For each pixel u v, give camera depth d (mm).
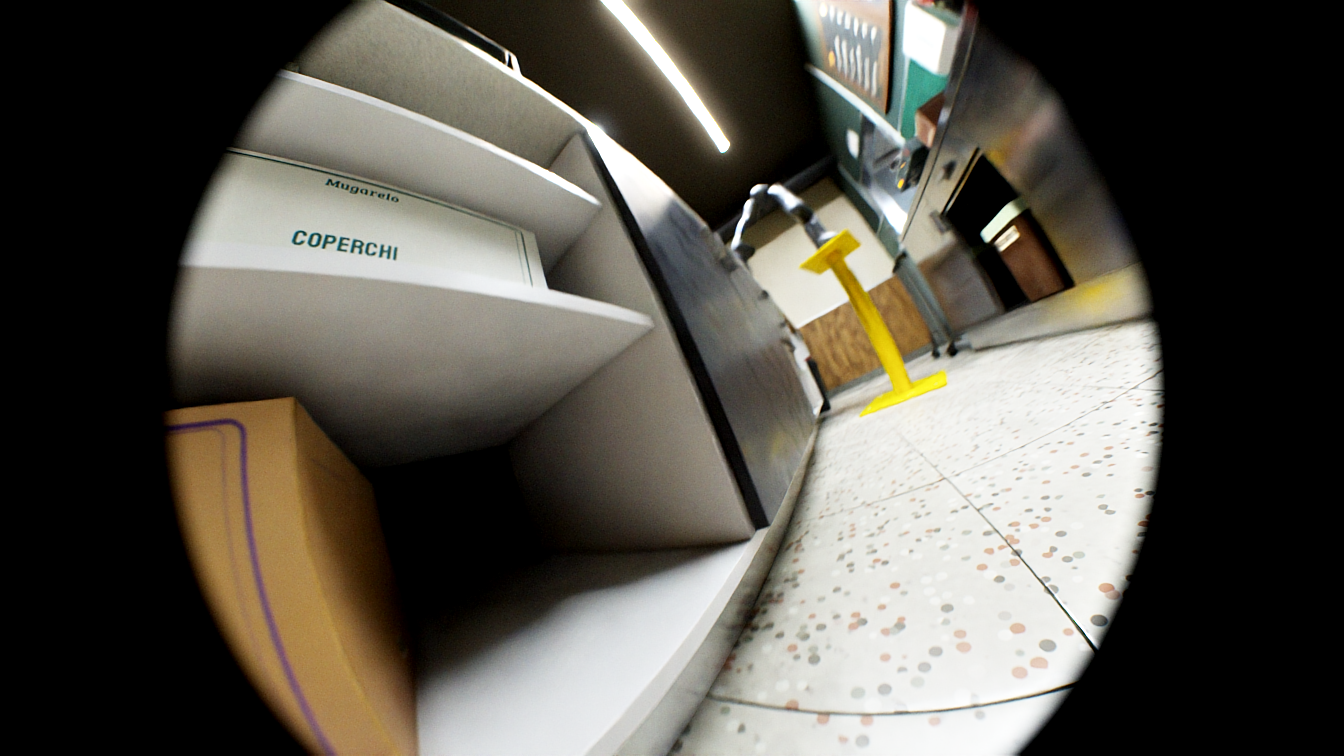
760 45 1293
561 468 490
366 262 107
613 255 379
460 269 223
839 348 3294
